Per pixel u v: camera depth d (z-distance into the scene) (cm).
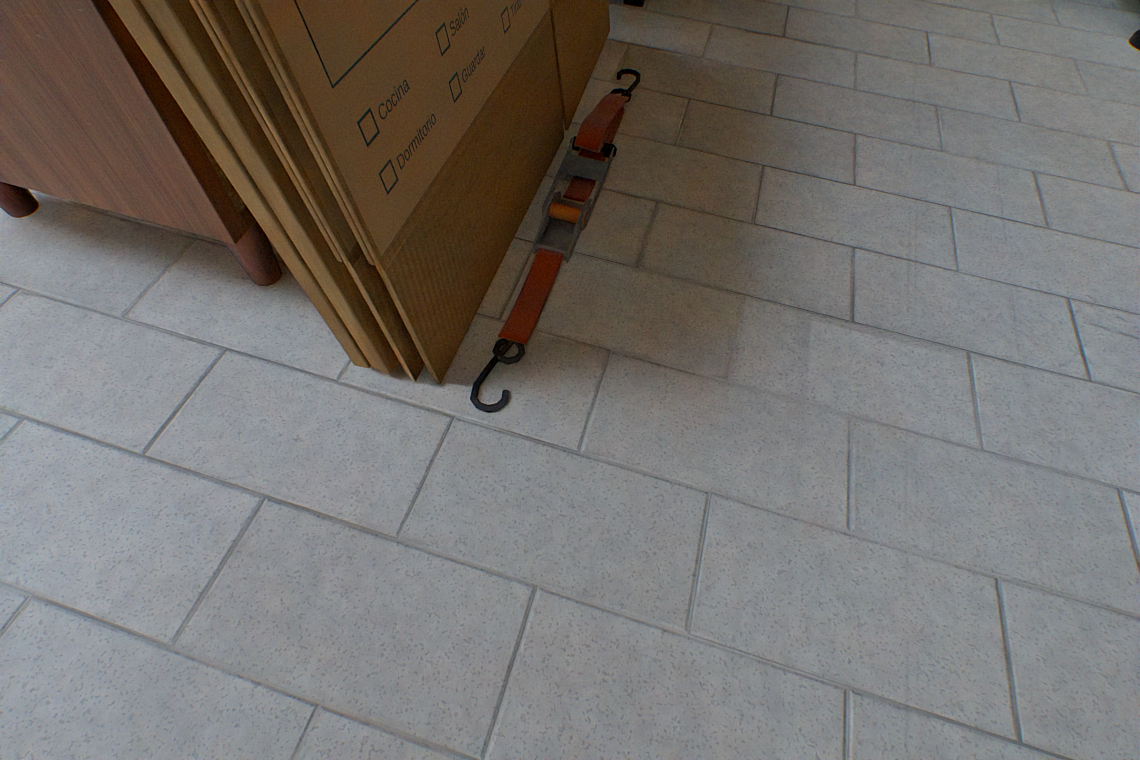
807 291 52.3
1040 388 47.4
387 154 32.9
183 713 32.1
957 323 51.0
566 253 52.4
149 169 36.5
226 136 28.8
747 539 39.1
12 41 31.0
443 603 35.9
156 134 33.6
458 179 41.6
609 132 59.9
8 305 47.2
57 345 45.3
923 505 41.1
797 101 69.8
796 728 33.1
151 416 42.2
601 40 72.3
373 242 33.1
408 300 37.9
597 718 32.9
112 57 29.8
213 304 48.2
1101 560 39.5
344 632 34.8
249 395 43.6
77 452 40.4
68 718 31.7
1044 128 69.0
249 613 35.1
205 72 25.6
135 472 39.8
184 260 50.8
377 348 42.1
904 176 62.5
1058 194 62.0
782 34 79.0
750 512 40.2
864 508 40.8
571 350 47.3
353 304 38.4
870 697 34.1
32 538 37.0
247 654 33.9
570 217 54.1
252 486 39.6
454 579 36.8
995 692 34.6
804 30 79.9
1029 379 47.9
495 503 39.7
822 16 82.5
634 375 46.2
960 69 75.9
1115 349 50.1
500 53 44.4
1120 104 72.9
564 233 54.8
